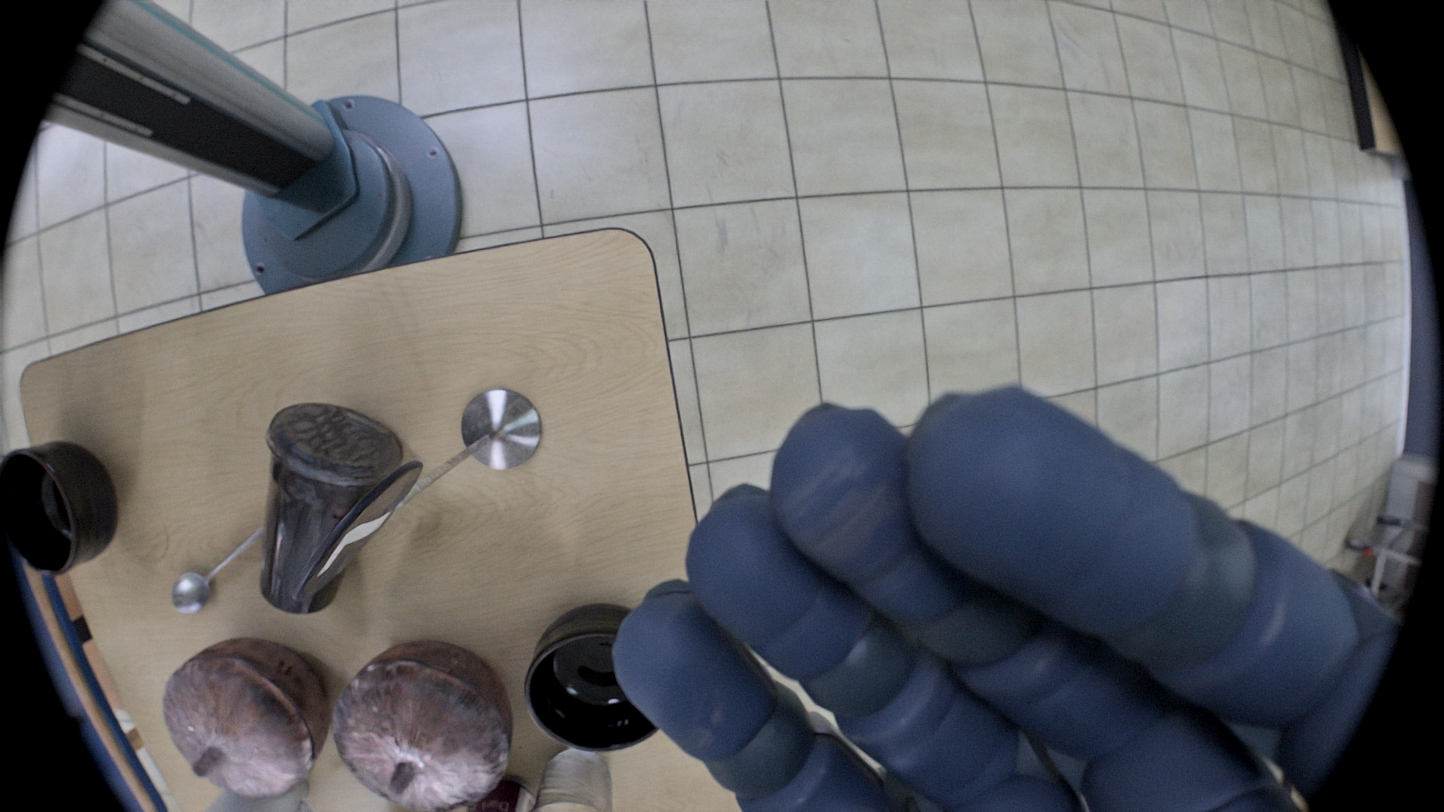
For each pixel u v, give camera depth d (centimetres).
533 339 39.8
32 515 29.5
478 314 38.9
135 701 36.4
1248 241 141.5
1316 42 142.3
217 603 37.4
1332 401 160.8
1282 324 148.8
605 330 40.6
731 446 119.7
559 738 36.3
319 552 14.8
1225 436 147.8
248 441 36.7
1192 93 131.6
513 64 102.7
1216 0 130.5
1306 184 145.8
